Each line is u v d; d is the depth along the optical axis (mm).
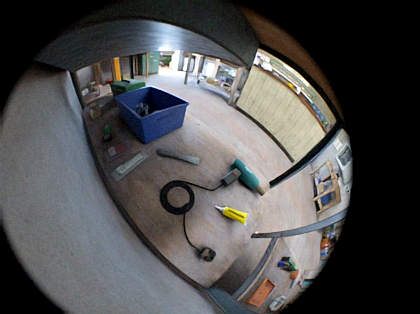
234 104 1528
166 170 455
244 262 388
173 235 327
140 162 461
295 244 345
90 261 65
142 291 80
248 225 350
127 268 116
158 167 459
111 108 708
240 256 416
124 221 325
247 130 1086
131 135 546
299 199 635
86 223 120
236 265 384
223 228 346
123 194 384
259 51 844
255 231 499
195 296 147
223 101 1488
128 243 213
